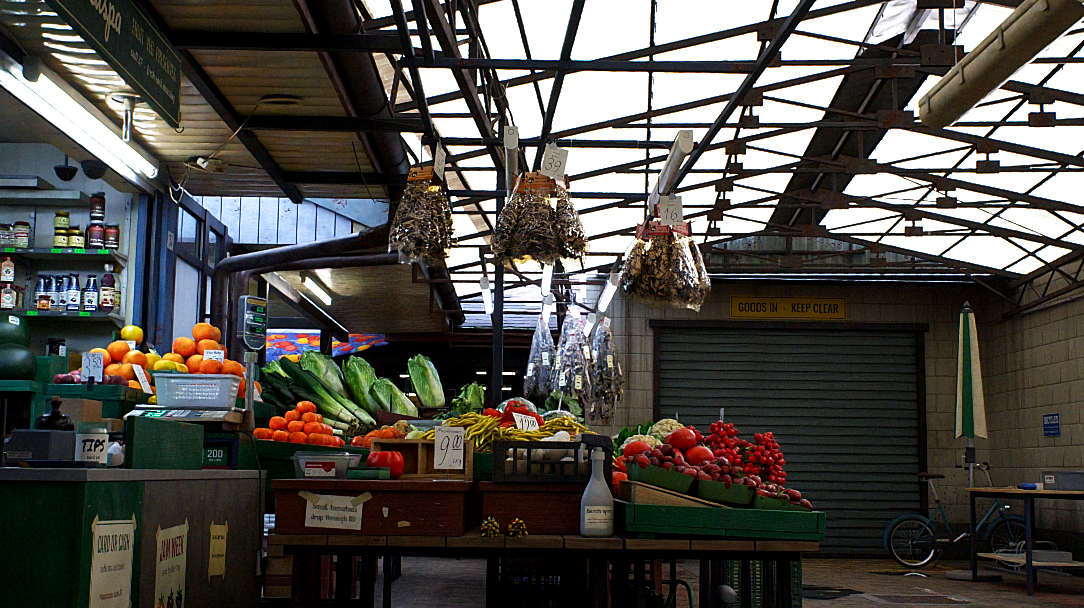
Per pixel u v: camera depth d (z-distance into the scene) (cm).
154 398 493.5
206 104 517.5
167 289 647.1
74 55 457.8
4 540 274.2
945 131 931.7
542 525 323.9
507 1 603.2
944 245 1309.2
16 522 274.7
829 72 815.8
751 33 720.2
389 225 683.7
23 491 275.5
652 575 796.7
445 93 702.0
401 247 516.3
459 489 307.9
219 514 398.7
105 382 491.4
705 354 1464.0
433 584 1037.8
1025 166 925.4
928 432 1450.2
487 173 906.5
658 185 567.3
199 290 717.4
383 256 803.1
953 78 432.1
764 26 693.7
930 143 987.0
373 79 509.2
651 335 1458.6
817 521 308.5
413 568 1205.8
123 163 588.1
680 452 387.6
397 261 804.0
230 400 458.5
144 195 647.7
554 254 674.7
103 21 352.2
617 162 949.6
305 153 595.7
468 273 1198.0
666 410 1453.4
